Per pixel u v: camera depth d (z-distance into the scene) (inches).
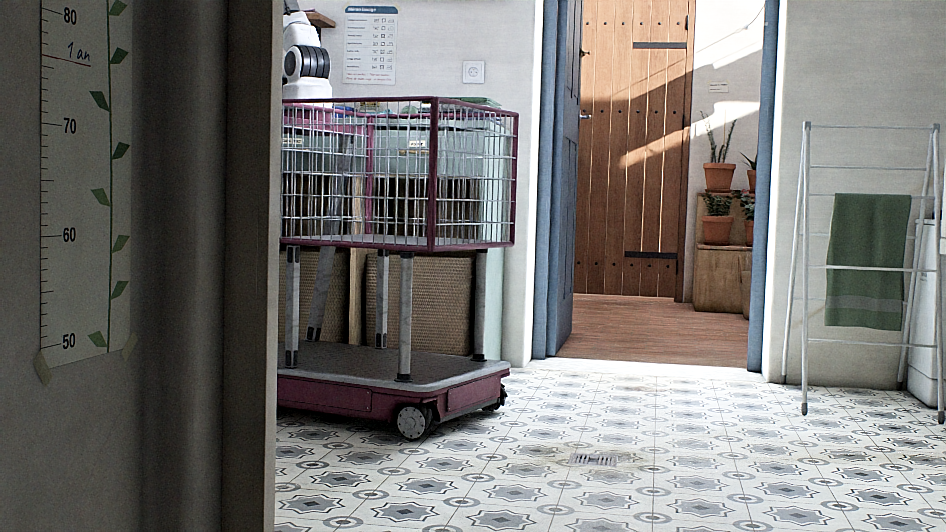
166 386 44.81
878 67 146.21
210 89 45.13
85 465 40.12
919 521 85.97
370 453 103.06
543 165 164.49
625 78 268.33
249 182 46.89
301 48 126.45
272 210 47.21
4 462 35.08
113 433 42.11
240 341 47.44
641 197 269.49
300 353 126.44
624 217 270.62
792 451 109.25
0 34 33.92
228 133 46.92
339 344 134.96
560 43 165.83
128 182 42.39
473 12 155.89
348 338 145.48
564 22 165.52
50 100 36.76
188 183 44.12
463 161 126.10
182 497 45.04
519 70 155.20
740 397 139.08
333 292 142.88
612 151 270.08
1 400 34.78
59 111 37.34
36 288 36.47
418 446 106.53
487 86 156.20
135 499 44.14
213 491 47.20
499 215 150.79
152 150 44.03
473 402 116.04
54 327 37.61
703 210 256.54
